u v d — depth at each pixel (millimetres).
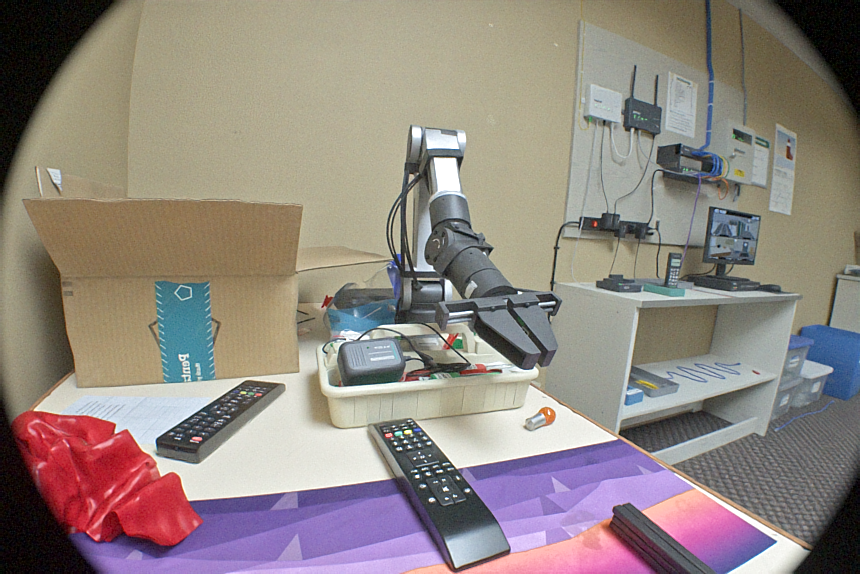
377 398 455
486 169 1381
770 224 2194
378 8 1133
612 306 1334
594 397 1415
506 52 1326
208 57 984
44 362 557
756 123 1980
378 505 324
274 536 277
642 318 1850
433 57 1231
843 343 2295
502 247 1468
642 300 1226
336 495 333
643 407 1403
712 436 1707
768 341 1842
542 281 1571
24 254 500
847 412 2073
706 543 280
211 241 487
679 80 1654
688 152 1599
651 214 1553
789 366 1957
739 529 292
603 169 1566
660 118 1598
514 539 291
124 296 497
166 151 993
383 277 1307
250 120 1063
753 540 277
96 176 769
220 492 324
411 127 642
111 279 487
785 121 2111
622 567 261
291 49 1065
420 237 711
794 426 1940
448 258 488
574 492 352
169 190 1015
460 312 413
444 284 727
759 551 263
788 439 1798
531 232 1506
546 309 461
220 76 1007
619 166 1597
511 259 1493
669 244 1834
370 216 1252
